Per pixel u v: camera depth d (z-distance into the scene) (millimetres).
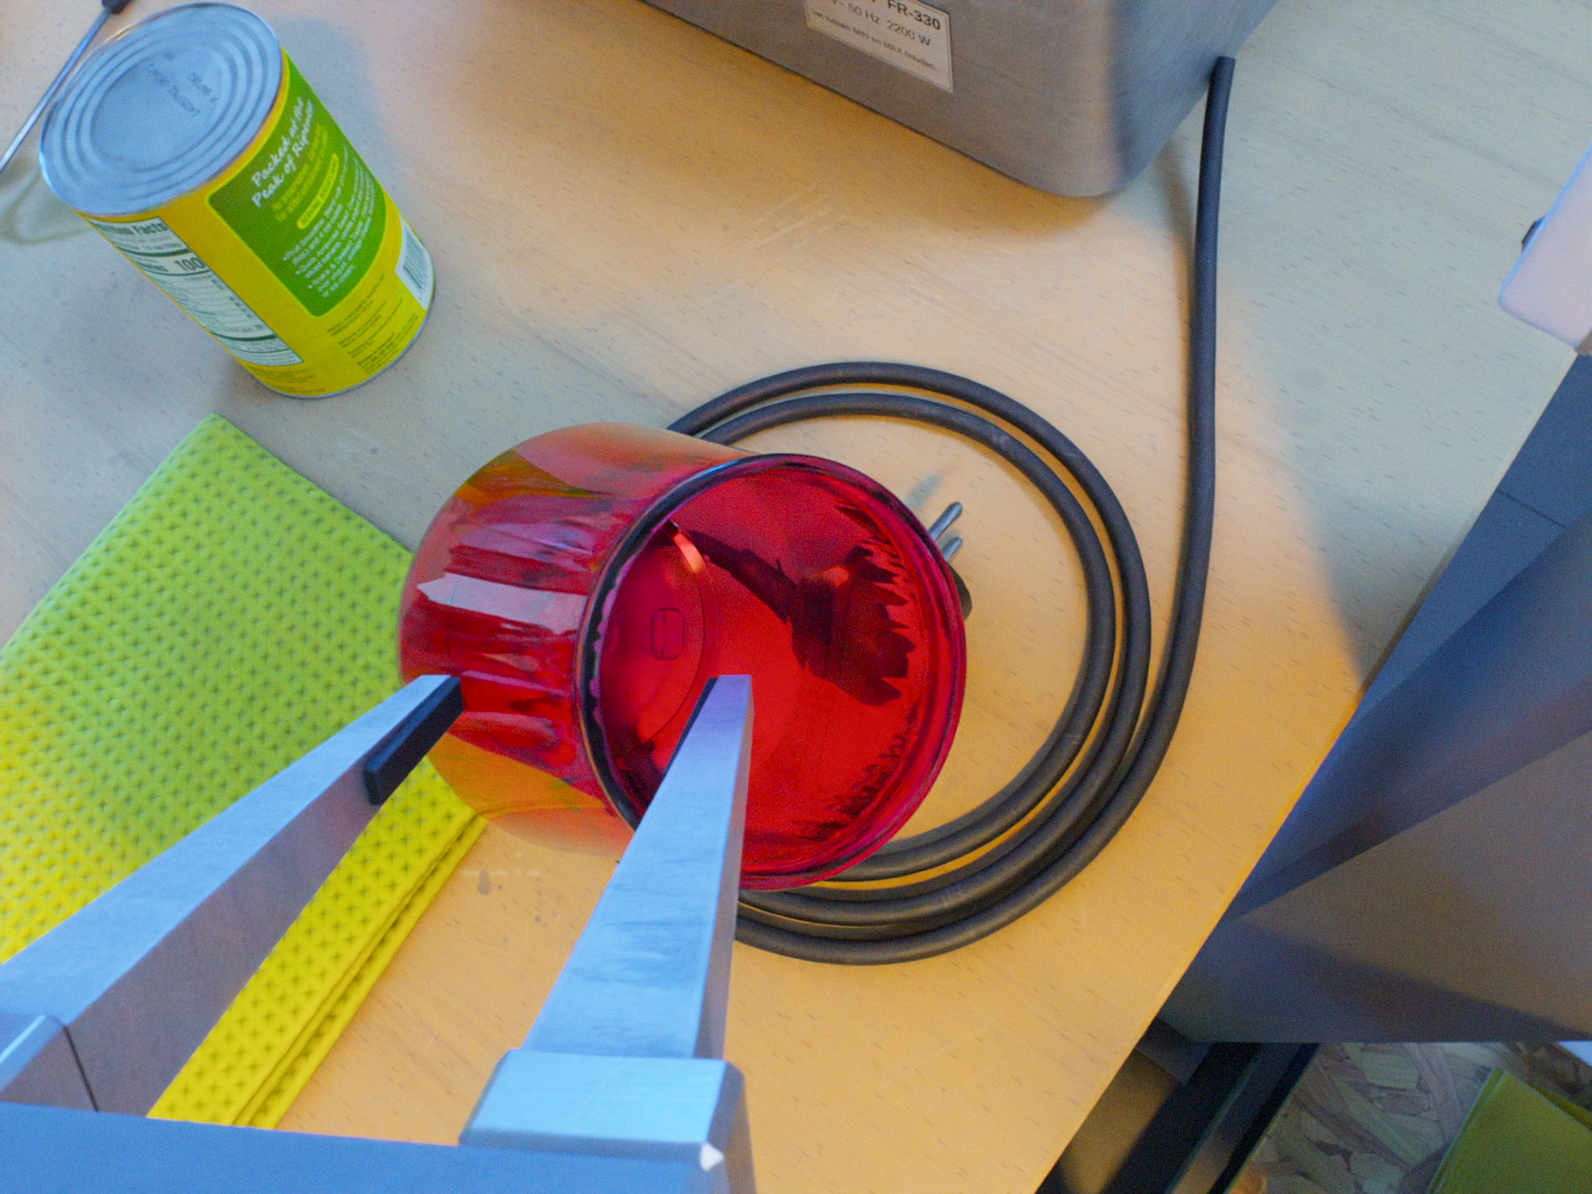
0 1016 109
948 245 385
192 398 413
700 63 430
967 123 358
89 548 387
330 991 321
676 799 152
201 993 132
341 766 167
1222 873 303
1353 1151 924
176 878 138
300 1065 320
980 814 319
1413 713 369
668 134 421
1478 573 1210
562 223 414
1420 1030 469
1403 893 343
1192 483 338
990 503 350
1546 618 266
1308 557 329
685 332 389
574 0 453
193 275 337
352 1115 316
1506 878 283
